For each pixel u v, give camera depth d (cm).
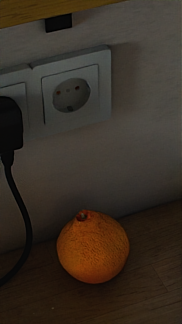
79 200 82.7
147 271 80.3
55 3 40.1
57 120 73.2
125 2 69.1
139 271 80.3
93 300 77.6
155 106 78.4
